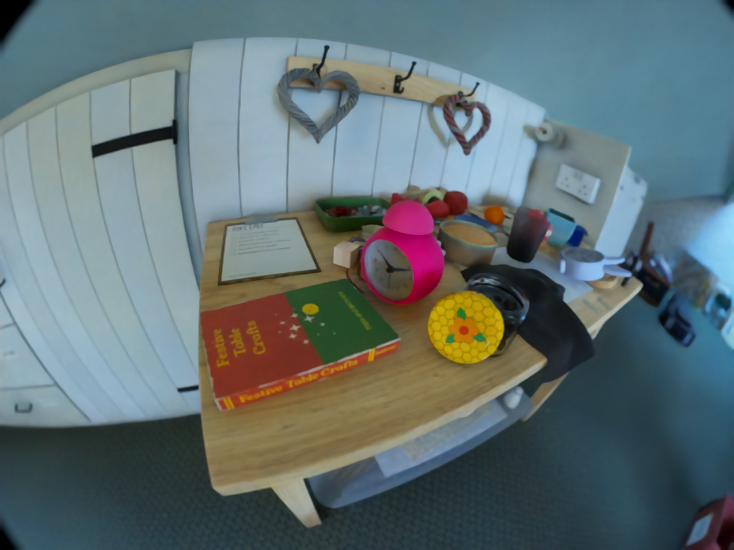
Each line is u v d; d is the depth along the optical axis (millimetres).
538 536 595
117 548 311
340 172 637
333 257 478
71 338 462
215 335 270
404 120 622
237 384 227
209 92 398
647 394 1123
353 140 602
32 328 362
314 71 426
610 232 1680
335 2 319
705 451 658
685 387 1132
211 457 182
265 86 445
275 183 582
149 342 615
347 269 448
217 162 492
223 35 330
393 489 776
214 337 267
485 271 473
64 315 426
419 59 532
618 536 493
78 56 162
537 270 518
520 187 943
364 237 504
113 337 544
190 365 724
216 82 392
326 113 537
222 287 372
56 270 370
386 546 602
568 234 638
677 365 1330
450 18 379
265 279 402
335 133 574
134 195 422
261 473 182
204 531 519
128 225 446
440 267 354
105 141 323
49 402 465
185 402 792
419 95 577
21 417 374
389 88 540
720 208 1795
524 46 445
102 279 462
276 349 270
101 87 253
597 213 722
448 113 576
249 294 369
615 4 199
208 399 228
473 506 725
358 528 648
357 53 475
